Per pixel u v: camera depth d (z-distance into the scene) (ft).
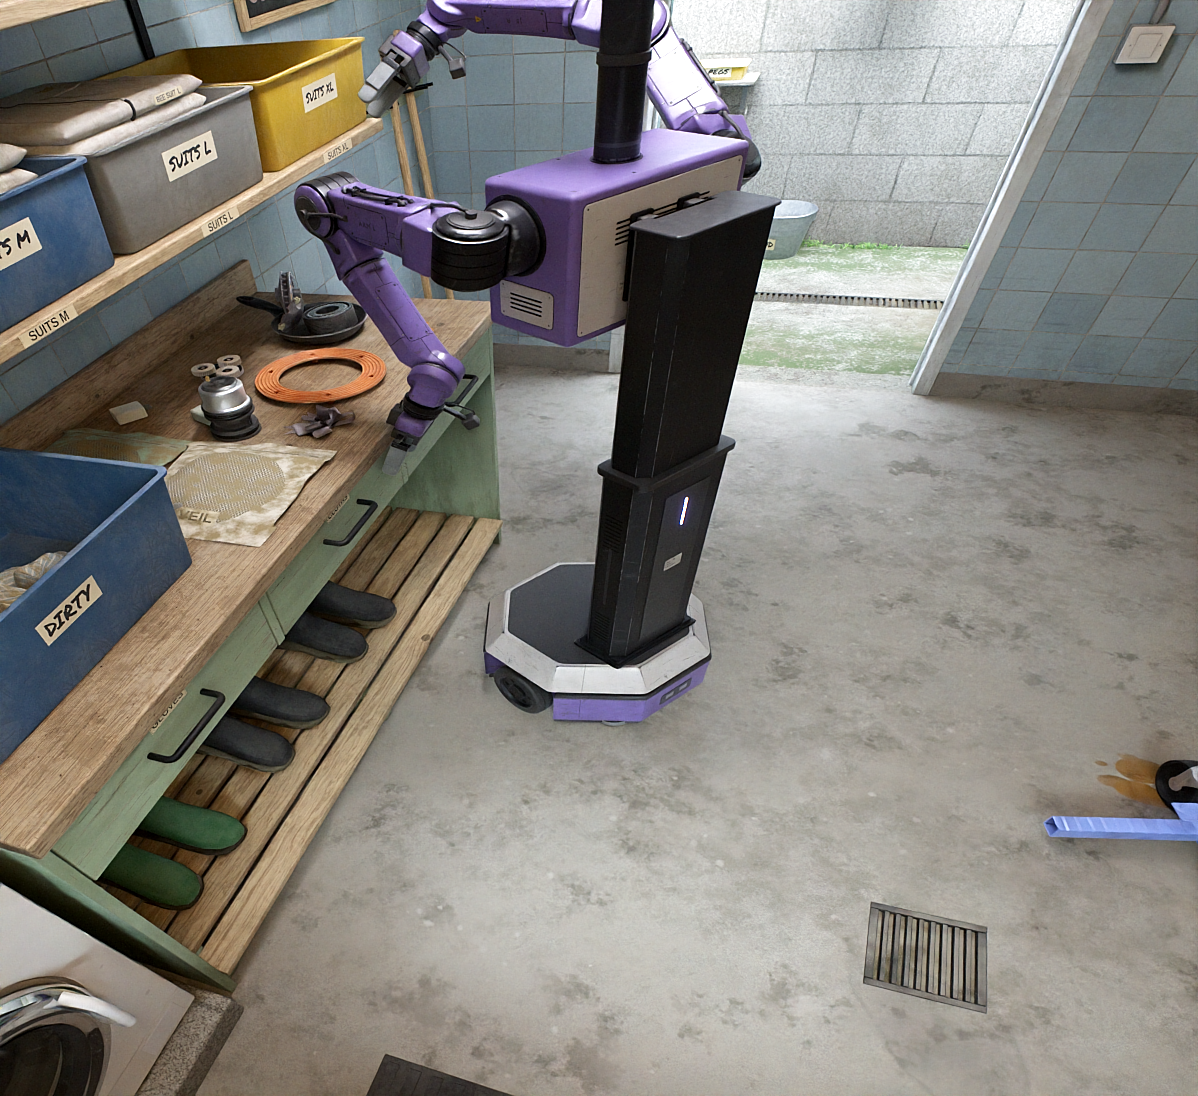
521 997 5.067
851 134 11.677
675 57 4.064
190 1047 4.726
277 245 6.830
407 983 5.193
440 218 3.538
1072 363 8.739
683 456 4.566
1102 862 5.332
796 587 7.454
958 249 12.438
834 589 7.391
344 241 4.087
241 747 5.912
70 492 3.986
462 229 3.460
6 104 3.909
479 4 4.338
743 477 8.723
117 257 3.728
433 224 3.548
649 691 5.993
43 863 3.199
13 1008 3.168
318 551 4.648
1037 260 8.022
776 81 11.419
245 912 5.243
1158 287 7.881
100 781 3.286
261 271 6.732
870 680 6.608
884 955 5.046
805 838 5.665
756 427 9.388
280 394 5.206
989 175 11.570
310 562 4.595
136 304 5.558
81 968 3.712
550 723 6.594
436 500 8.015
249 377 5.545
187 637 3.738
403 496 8.114
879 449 8.868
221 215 4.077
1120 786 5.710
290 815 5.745
